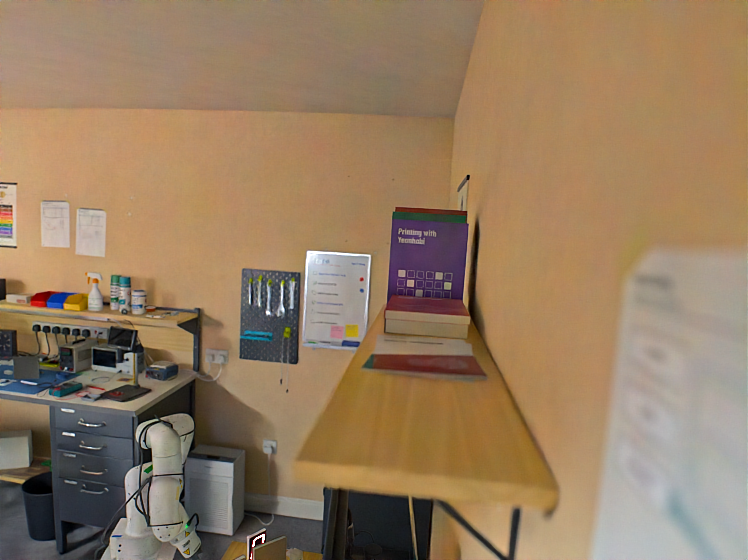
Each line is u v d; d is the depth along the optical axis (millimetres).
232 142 2881
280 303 2918
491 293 822
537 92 555
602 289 314
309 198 2864
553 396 407
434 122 2742
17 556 2474
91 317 2783
